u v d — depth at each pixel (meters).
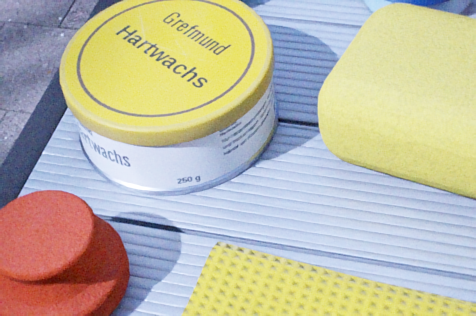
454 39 0.506
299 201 0.517
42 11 1.478
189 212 0.520
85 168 0.548
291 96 0.569
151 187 0.528
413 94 0.483
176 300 0.484
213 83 0.513
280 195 0.521
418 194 0.512
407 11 0.526
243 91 0.507
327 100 0.500
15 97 1.359
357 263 0.488
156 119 0.500
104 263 0.477
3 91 1.370
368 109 0.489
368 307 0.454
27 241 0.462
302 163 0.534
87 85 0.522
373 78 0.493
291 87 0.574
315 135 0.547
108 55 0.536
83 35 0.549
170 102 0.507
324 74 0.578
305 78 0.577
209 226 0.512
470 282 0.473
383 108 0.486
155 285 0.491
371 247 0.493
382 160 0.499
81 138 0.545
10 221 0.472
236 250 0.483
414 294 0.457
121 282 0.478
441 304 0.452
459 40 0.505
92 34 0.549
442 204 0.506
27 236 0.464
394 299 0.455
